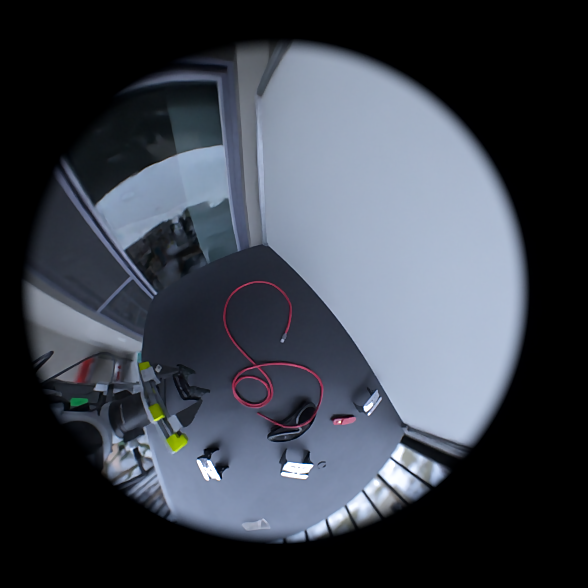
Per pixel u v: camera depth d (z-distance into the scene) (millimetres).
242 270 431
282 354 235
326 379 178
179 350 206
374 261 129
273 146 113
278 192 267
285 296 341
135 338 433
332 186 117
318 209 190
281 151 117
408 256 60
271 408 135
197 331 261
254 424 98
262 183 292
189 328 264
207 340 248
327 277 276
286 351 240
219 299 341
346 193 104
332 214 166
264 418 113
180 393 64
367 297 170
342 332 259
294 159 120
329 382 170
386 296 121
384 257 105
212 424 75
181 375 103
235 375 193
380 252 110
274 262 459
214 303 331
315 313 306
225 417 101
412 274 61
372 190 60
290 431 72
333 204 147
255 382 185
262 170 235
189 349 218
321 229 219
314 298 340
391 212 56
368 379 141
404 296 82
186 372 116
